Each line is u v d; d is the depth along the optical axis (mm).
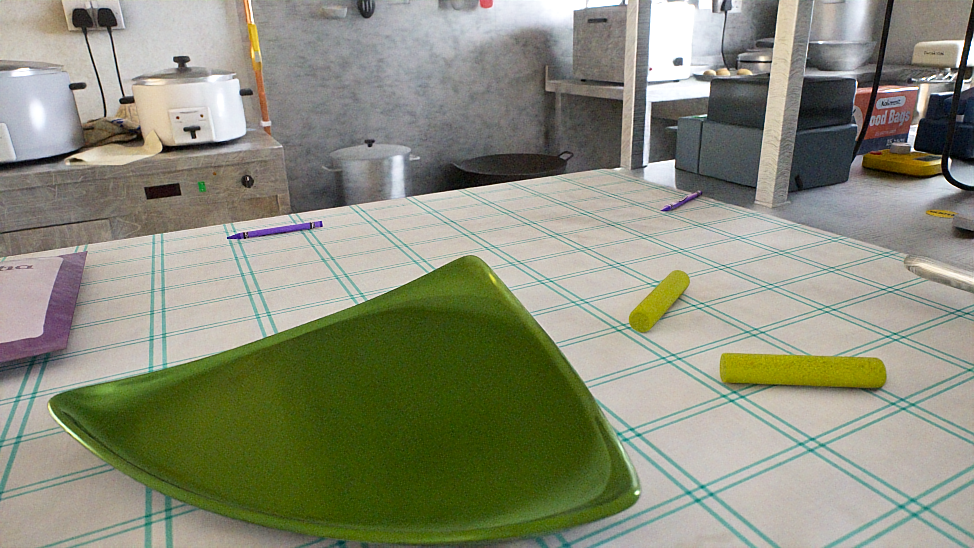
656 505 276
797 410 340
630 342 420
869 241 597
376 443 310
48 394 381
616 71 2250
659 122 2937
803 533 258
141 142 1770
